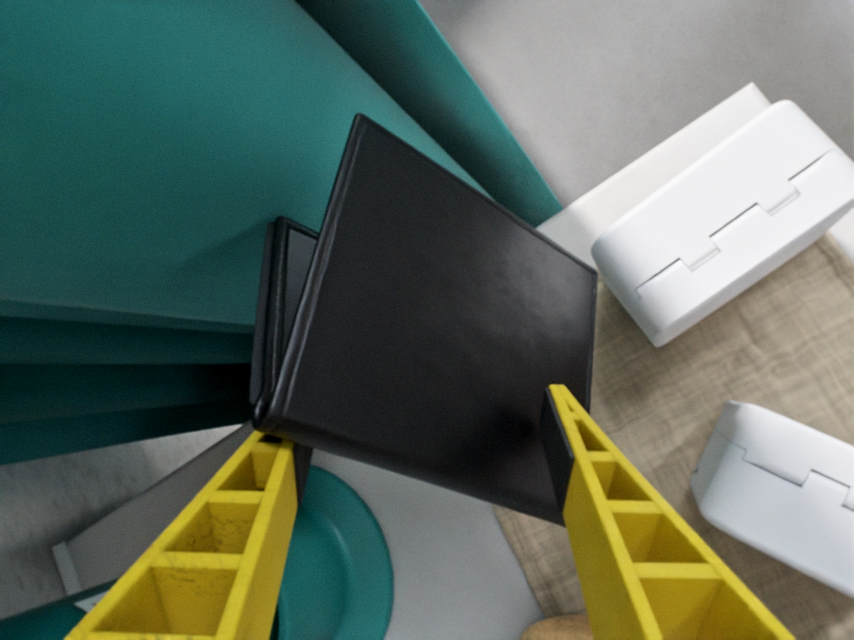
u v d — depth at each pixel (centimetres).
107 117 12.3
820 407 24.4
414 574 30.0
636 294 20.0
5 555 36.0
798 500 17.3
